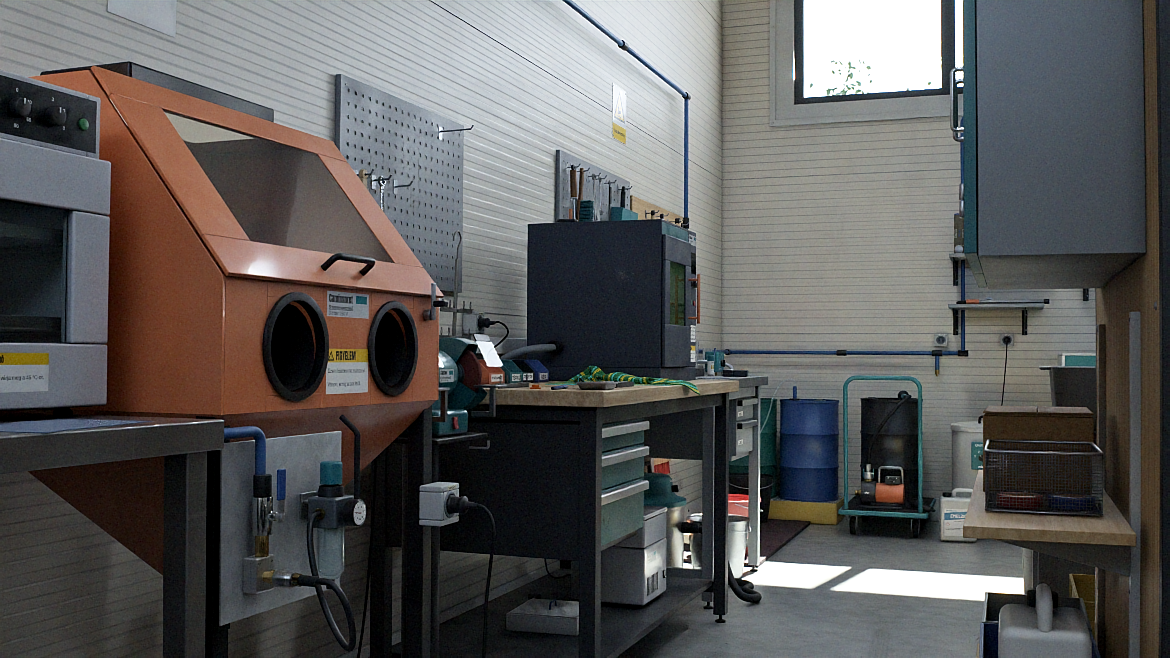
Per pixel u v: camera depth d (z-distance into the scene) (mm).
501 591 4167
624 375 3608
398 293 2076
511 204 4289
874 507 6324
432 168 3664
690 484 6668
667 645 3885
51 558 2216
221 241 1661
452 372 2693
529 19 4450
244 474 1661
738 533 5030
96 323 1560
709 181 7096
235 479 1642
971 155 1690
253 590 1647
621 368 3939
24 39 2155
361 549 3292
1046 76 1652
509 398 2958
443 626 3464
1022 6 1666
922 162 6960
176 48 2557
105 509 1880
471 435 2687
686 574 4487
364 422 2023
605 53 5284
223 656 1636
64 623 2247
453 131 3843
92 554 2318
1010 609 1774
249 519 1671
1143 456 1639
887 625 4184
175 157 1727
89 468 1810
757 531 5231
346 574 3216
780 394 7233
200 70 2636
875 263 7044
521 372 3626
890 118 7002
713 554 4453
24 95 1470
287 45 2957
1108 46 1623
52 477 1861
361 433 2042
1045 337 6687
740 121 7366
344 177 2244
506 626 3425
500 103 4195
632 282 3933
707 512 4456
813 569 5296
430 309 2178
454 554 3843
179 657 1474
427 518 2172
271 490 1673
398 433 2178
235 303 1648
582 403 2887
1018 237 1661
